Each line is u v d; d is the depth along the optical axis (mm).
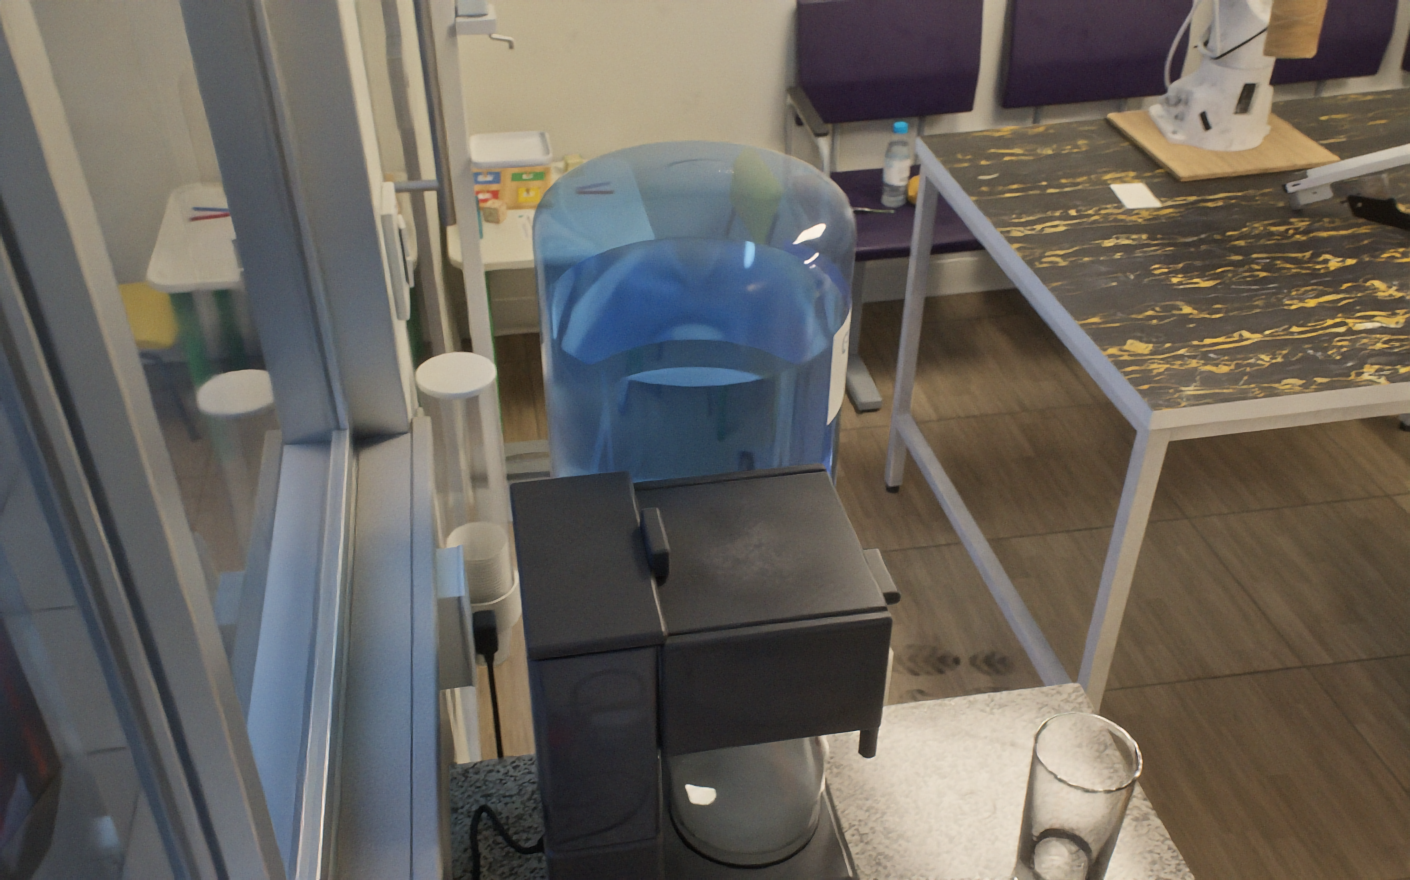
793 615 868
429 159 2957
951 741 1188
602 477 971
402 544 1174
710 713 887
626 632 838
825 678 886
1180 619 2627
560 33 3099
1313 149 2390
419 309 2028
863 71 3182
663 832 1065
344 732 1000
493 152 2541
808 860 1043
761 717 898
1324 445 3099
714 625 860
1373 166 2112
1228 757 2346
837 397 1138
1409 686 2487
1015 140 2476
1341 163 2179
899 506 2916
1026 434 3139
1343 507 2914
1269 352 1867
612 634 836
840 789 1144
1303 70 3392
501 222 2977
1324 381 1806
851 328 3311
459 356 1424
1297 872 2157
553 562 893
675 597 882
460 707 1755
